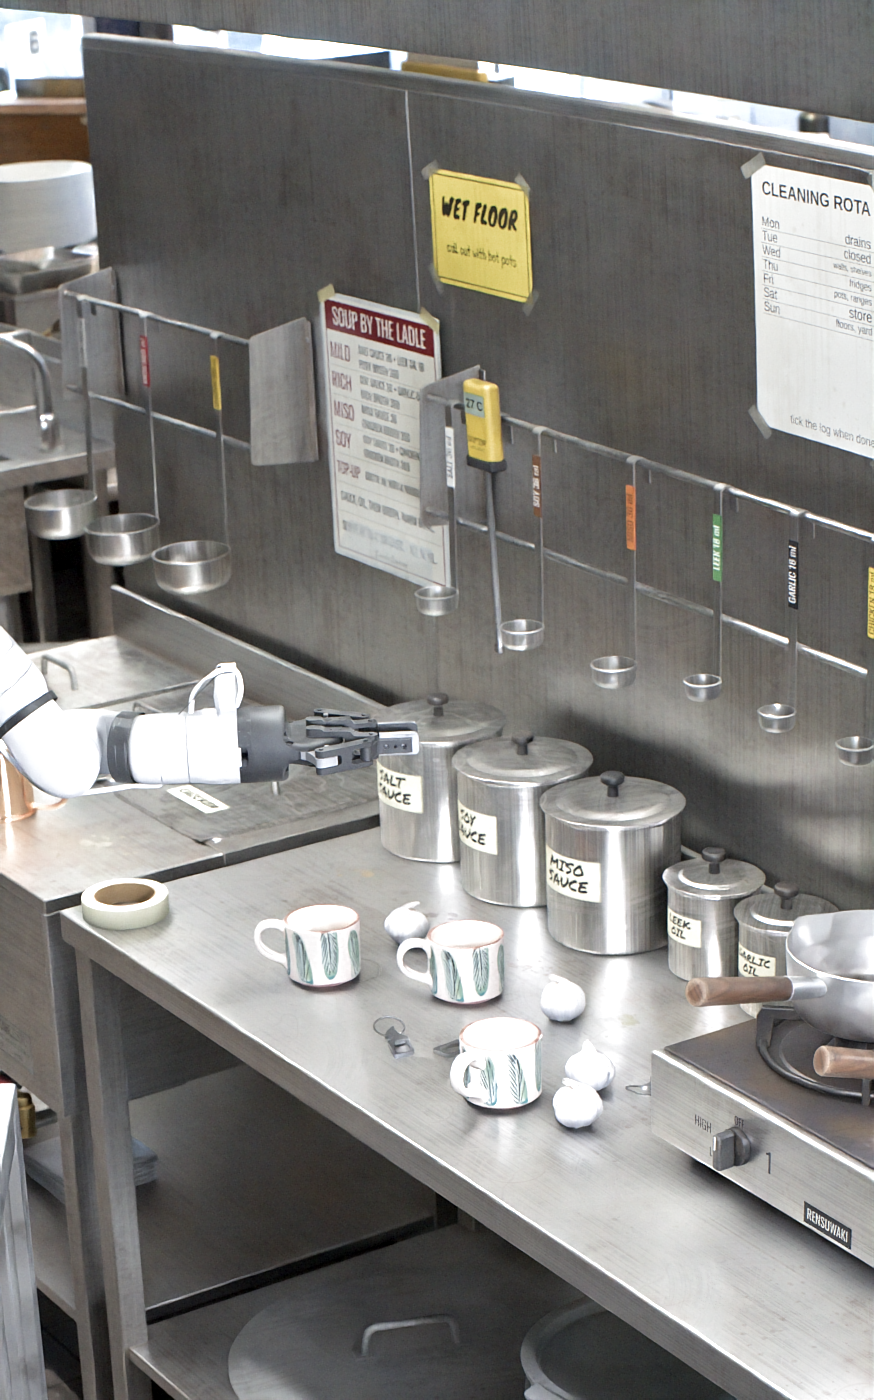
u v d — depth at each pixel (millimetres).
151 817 3994
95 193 4411
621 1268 2855
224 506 4152
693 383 3307
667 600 3325
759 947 3269
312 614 4227
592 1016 3351
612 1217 2944
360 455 3976
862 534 3006
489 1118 3150
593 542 3578
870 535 2997
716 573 3226
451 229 3625
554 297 3488
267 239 4022
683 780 3563
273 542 4263
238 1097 4644
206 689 4426
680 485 3390
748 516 3296
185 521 4476
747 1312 2765
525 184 3463
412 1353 3871
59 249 6428
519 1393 3777
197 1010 3471
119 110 4269
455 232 3620
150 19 2788
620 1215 2946
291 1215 4300
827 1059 2591
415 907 3660
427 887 3713
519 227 3499
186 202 4183
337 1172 4404
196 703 4372
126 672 4525
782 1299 2780
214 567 4130
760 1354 2699
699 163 3165
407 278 3749
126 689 4453
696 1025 3312
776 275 3112
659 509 3440
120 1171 3870
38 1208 4378
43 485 6241
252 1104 4620
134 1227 3914
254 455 4042
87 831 3966
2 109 8634
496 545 3766
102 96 4300
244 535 4331
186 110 4101
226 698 2902
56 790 2953
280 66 3848
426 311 3728
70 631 6703
